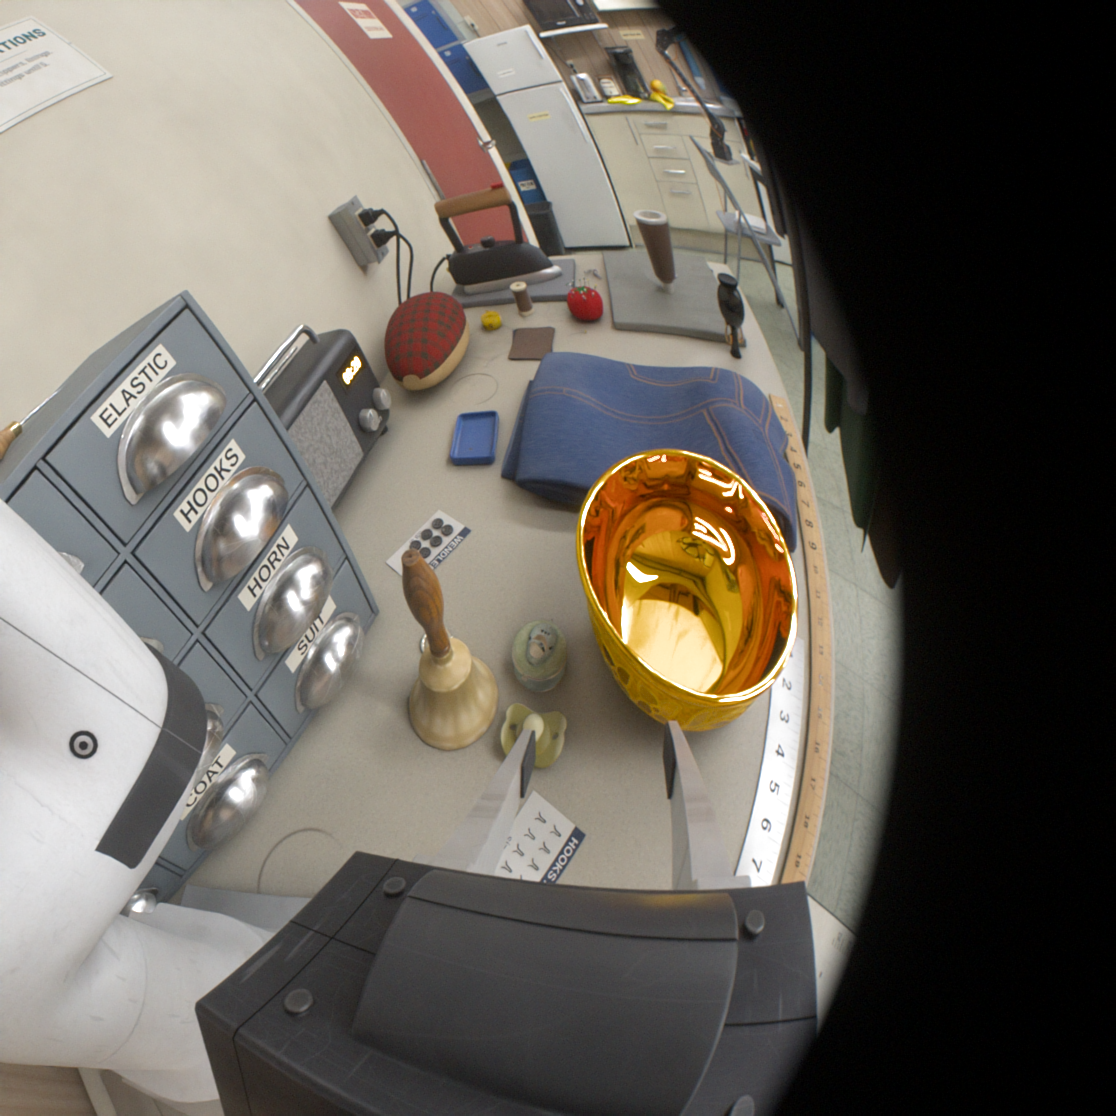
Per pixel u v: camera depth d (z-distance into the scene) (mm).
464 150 574
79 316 440
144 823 137
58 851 130
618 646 136
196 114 390
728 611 84
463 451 395
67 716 129
